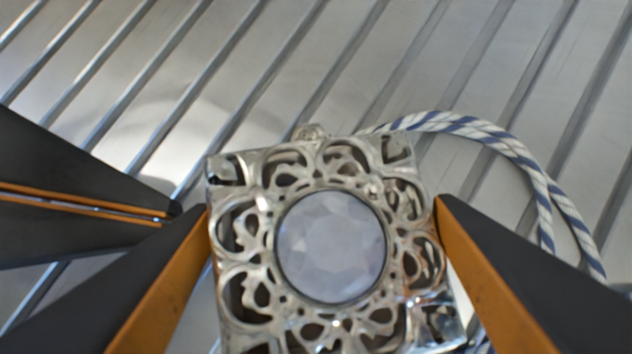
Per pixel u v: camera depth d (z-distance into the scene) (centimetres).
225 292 8.1
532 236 21.4
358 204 8.5
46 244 8.4
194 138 24.5
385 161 11.2
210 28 26.7
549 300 5.5
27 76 26.9
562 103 23.5
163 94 25.5
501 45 24.9
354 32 26.0
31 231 8.4
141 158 24.8
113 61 26.5
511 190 22.2
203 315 21.4
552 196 21.6
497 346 6.2
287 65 25.5
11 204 8.5
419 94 24.3
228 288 8.2
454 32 25.4
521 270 6.3
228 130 25.3
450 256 8.5
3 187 8.7
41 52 27.1
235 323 7.5
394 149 9.4
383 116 24.0
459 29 25.5
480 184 22.5
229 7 27.1
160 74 26.0
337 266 7.8
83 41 27.1
